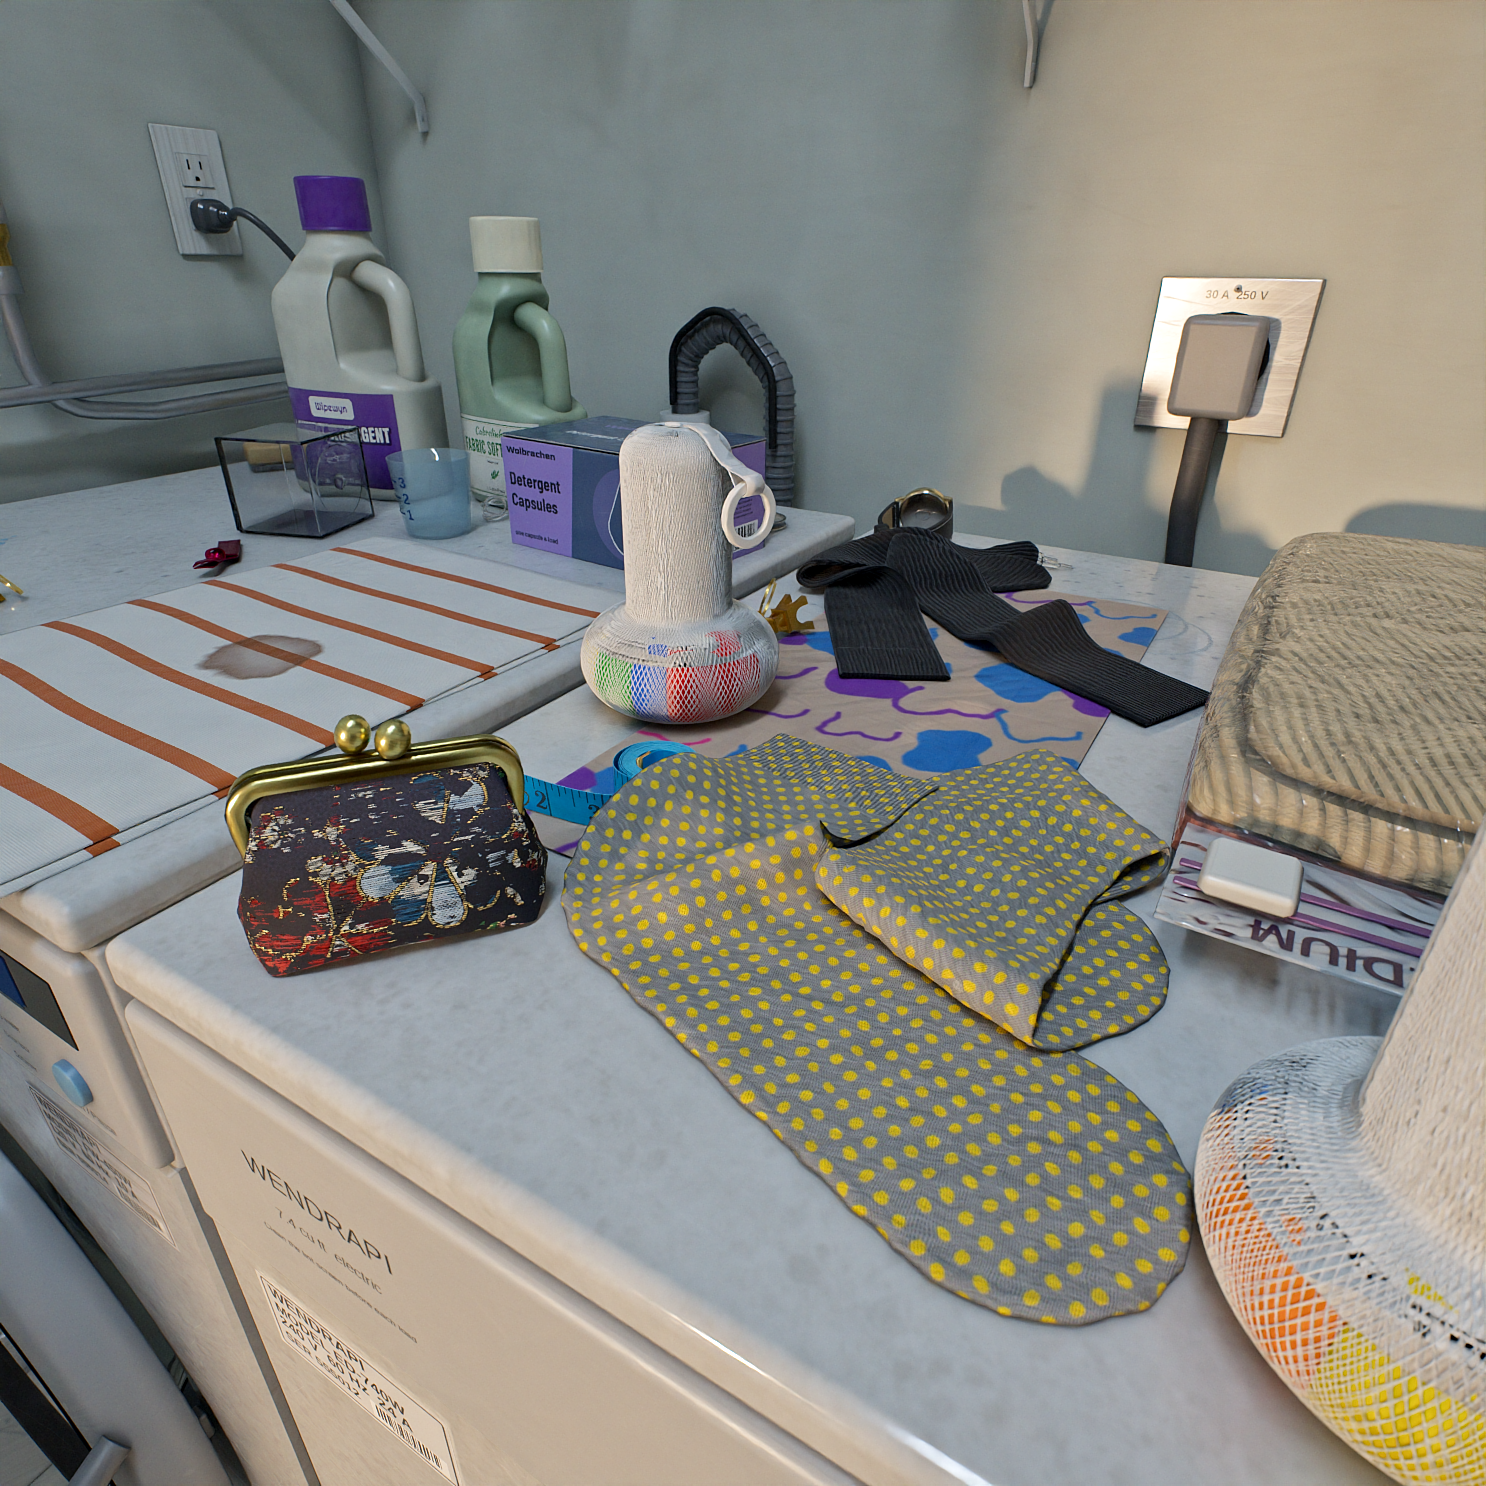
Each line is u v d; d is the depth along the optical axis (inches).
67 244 34.24
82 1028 13.91
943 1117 9.73
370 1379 13.89
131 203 35.66
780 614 21.84
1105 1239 8.53
